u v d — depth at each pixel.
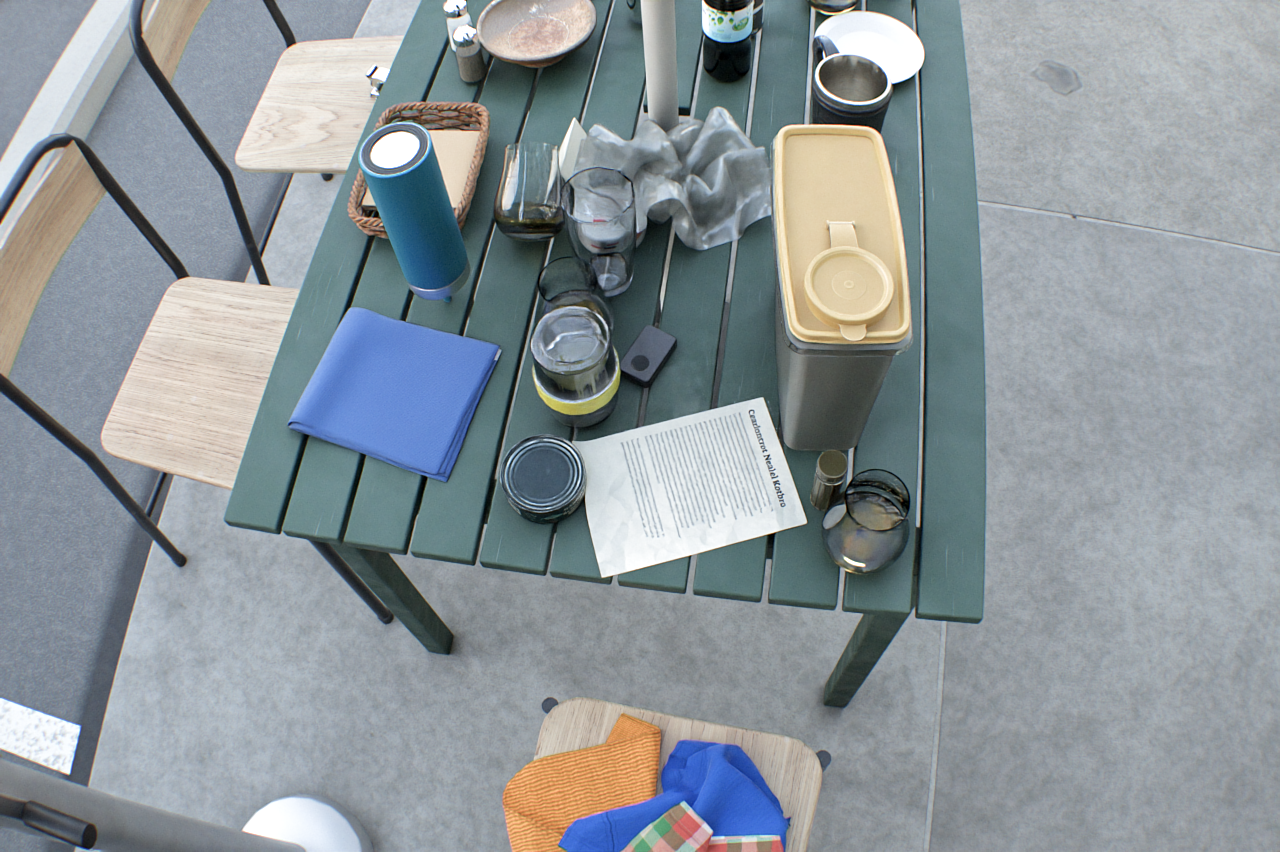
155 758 1.633
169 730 1.658
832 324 0.833
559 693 1.673
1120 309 1.965
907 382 1.072
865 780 1.573
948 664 1.655
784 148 0.927
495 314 1.140
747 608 1.725
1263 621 1.633
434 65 1.343
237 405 1.437
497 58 1.340
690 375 1.090
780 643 1.693
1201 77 2.291
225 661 1.718
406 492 1.044
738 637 1.702
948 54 1.308
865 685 1.649
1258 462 1.784
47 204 1.263
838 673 1.476
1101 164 2.151
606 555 1.000
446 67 1.339
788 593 0.973
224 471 1.387
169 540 1.835
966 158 1.216
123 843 0.948
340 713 1.669
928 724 1.609
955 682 1.639
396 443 1.062
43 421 1.295
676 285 1.145
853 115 1.143
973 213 1.175
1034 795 1.535
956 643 1.671
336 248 1.200
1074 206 2.095
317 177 2.241
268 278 1.943
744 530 1.004
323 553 1.491
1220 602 1.660
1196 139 2.186
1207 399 1.856
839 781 1.576
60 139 1.249
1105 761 1.549
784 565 0.986
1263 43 2.363
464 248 1.077
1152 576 1.696
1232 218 2.069
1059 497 1.782
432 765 1.622
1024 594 1.702
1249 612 1.644
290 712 1.671
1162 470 1.792
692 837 1.091
